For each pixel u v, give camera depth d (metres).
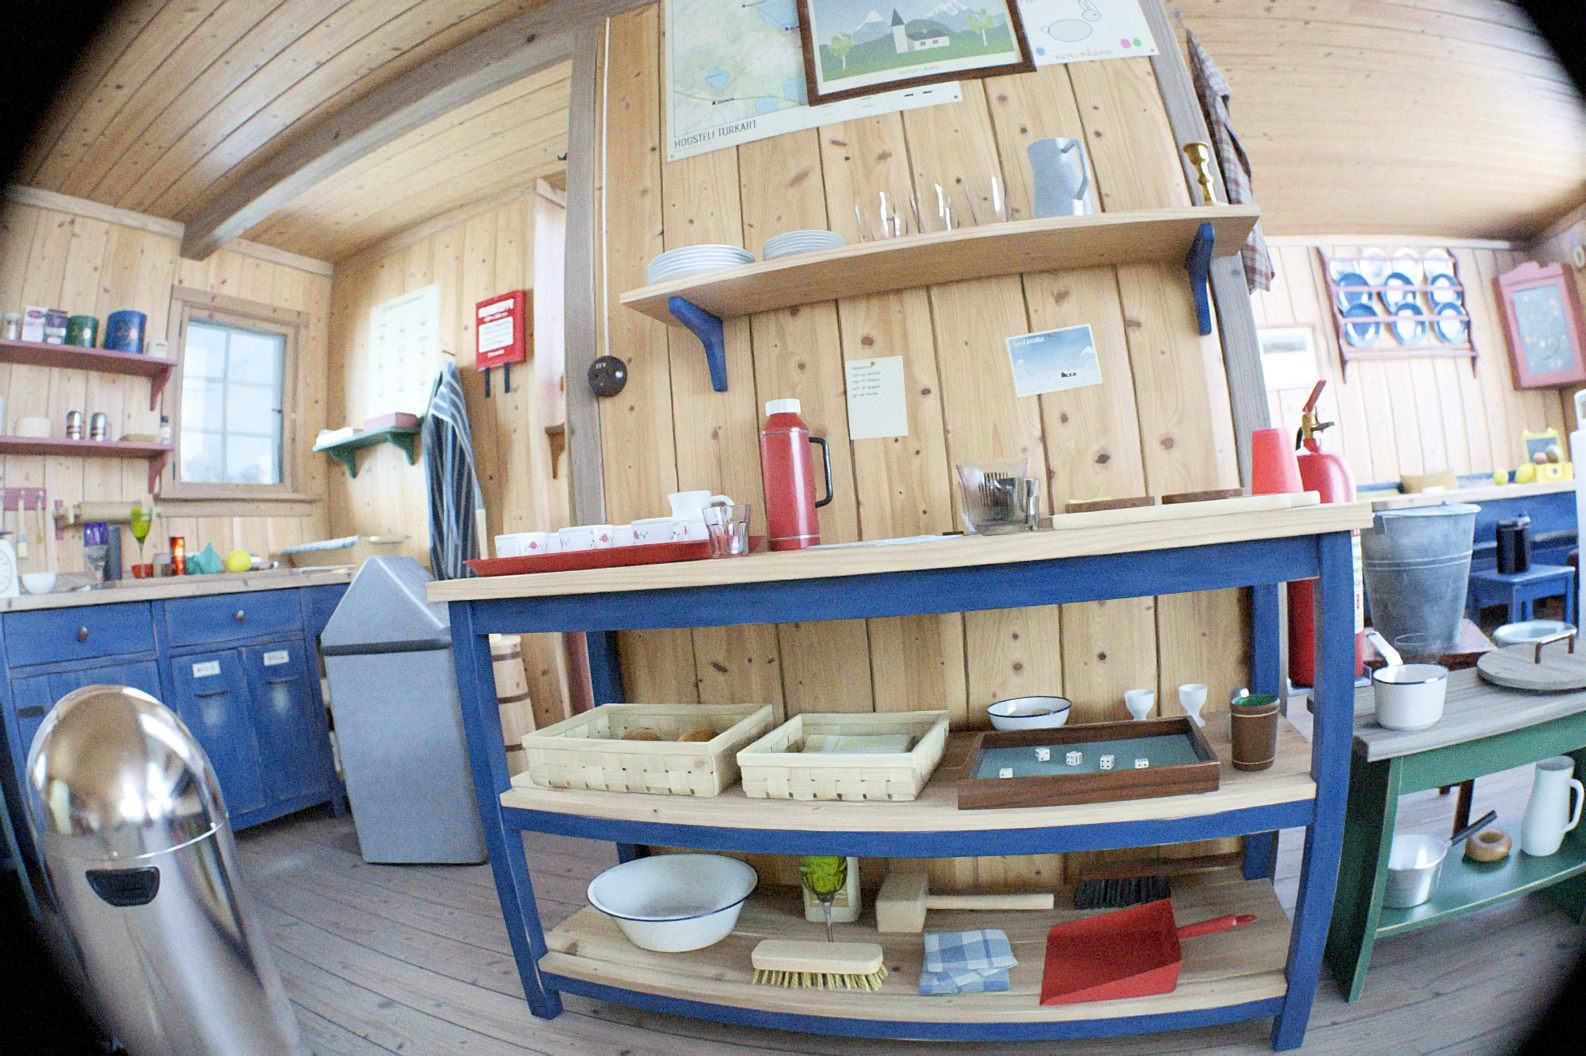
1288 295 3.608
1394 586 1.324
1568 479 2.030
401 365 2.837
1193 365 1.234
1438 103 1.892
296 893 1.552
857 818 0.974
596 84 1.567
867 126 1.389
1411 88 1.851
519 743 2.449
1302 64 1.891
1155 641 1.273
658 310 1.372
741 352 1.471
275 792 1.944
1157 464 1.258
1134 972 0.950
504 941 1.438
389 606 1.842
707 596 1.031
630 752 1.130
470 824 1.863
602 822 1.086
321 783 2.138
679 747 1.107
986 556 0.894
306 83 1.624
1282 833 1.549
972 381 1.348
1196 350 1.232
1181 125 1.214
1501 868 0.831
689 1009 1.057
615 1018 1.154
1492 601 2.345
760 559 0.972
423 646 1.850
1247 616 1.219
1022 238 1.136
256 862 1.712
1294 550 0.819
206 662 1.777
